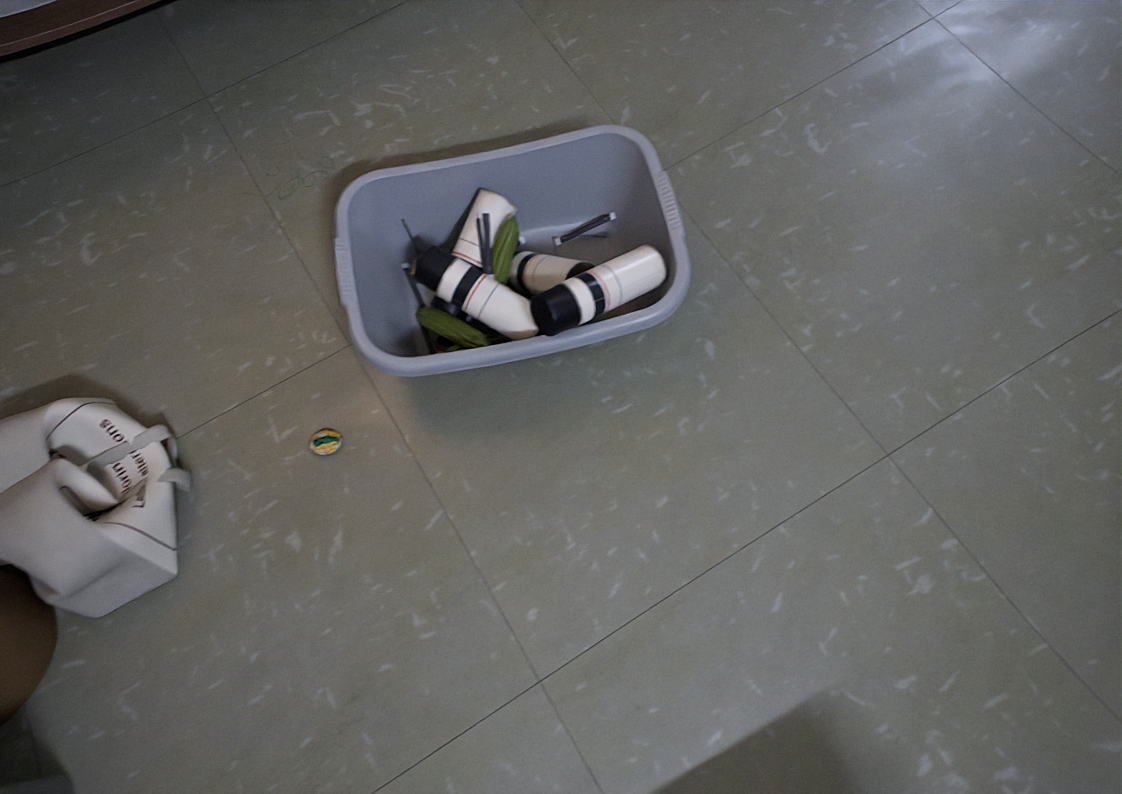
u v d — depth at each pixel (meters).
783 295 1.183
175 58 1.416
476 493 1.095
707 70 1.346
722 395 1.130
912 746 0.954
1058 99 1.282
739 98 1.321
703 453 1.099
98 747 1.004
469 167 1.116
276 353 1.192
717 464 1.092
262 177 1.313
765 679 0.989
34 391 1.189
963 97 1.296
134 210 1.301
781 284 1.190
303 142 1.335
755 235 1.224
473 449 1.119
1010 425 1.092
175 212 1.296
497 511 1.084
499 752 0.974
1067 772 0.942
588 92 1.343
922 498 1.061
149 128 1.361
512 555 1.061
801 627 1.009
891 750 0.954
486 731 0.984
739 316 1.174
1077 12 1.338
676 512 1.071
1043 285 1.166
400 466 1.116
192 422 1.158
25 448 0.994
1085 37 1.320
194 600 1.063
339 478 1.114
